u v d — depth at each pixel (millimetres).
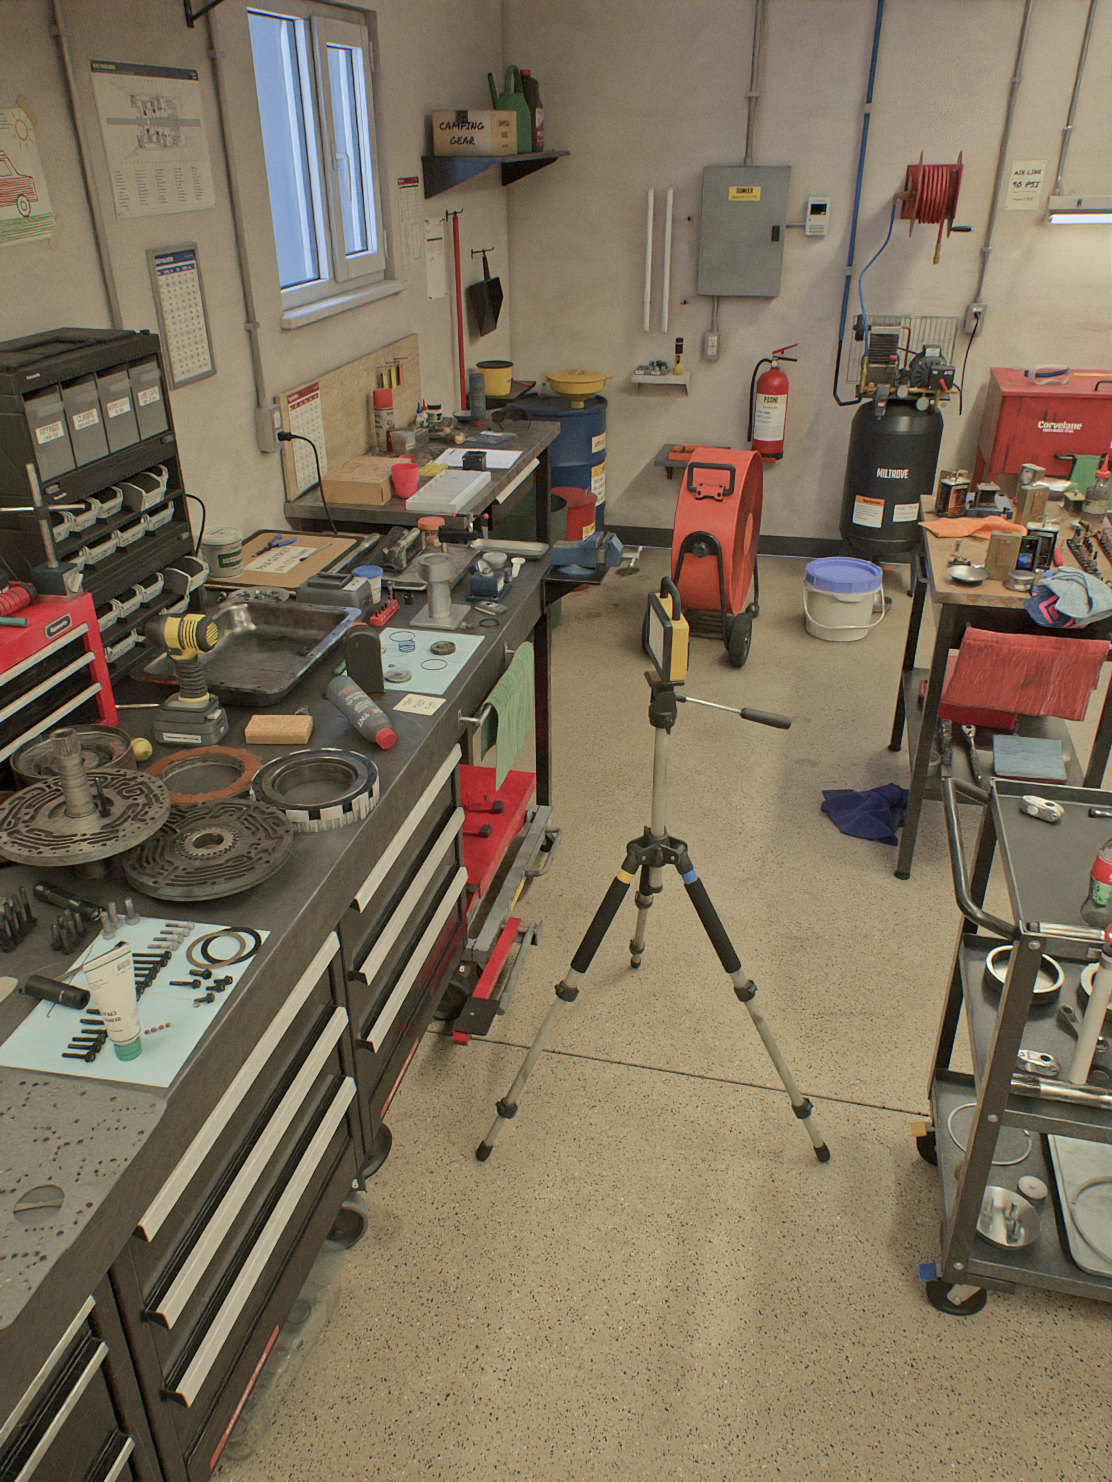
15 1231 1144
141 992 1449
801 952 2895
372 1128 2131
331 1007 1877
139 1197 1264
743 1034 2633
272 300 3128
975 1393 1896
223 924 1582
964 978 2011
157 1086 1315
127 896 1642
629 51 4779
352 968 1938
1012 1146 2136
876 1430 1843
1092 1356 1954
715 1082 2501
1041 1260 1925
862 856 3278
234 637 2478
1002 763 3093
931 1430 1844
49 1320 1127
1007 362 4988
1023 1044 1899
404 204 3973
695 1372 1925
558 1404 1879
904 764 3754
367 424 3799
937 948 2909
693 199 4976
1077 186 4639
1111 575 2841
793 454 5376
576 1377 1918
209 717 2027
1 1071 1336
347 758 1916
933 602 3042
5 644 1799
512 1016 2690
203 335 2794
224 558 2772
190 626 1940
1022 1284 2071
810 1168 2296
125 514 2253
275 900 1631
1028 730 3317
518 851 3086
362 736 2075
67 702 1969
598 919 2192
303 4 3224
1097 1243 1953
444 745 2179
